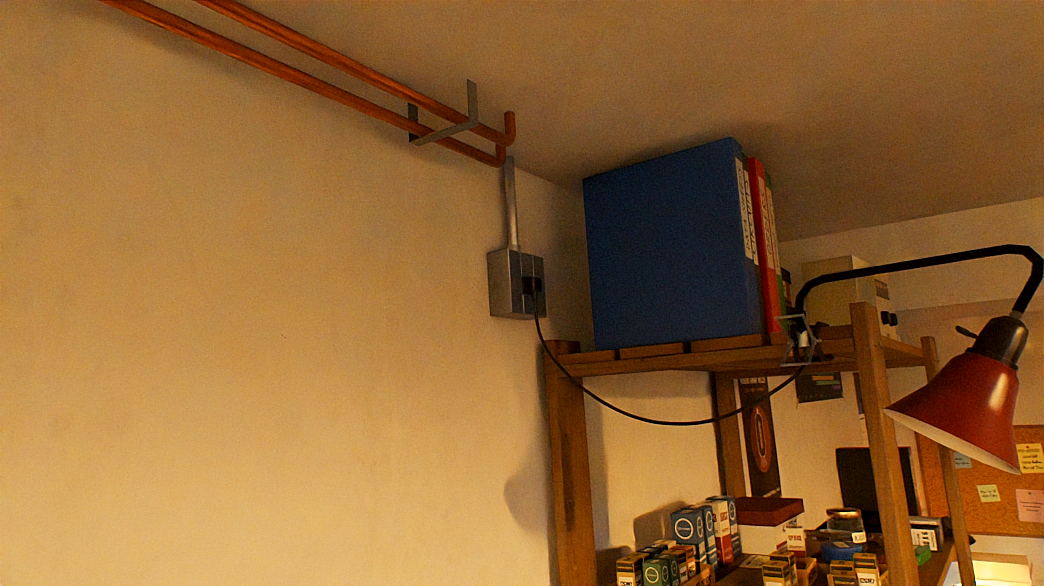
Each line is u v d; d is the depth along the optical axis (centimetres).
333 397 82.1
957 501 151.5
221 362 71.2
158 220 68.0
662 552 118.2
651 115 103.5
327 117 87.5
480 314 107.6
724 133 112.3
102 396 61.7
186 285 69.3
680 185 109.1
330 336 83.0
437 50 81.5
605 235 116.3
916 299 175.3
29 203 59.3
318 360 81.1
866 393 89.6
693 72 90.9
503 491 106.2
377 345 89.0
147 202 67.3
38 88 61.2
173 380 67.0
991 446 67.0
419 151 101.1
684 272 107.3
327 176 86.1
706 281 105.1
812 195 150.5
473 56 83.4
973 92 103.2
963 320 353.5
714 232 105.0
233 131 76.2
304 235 82.0
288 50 79.9
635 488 141.8
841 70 93.2
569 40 81.1
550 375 115.9
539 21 76.8
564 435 115.0
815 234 187.4
